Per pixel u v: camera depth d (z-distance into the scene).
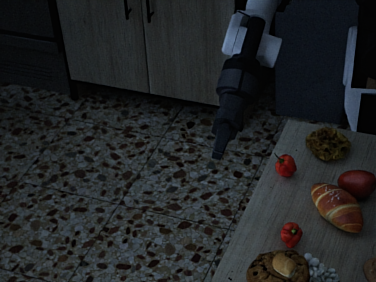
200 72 2.848
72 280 2.478
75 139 3.032
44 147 3.004
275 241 1.264
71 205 2.745
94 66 3.023
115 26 2.839
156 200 2.742
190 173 2.843
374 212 1.303
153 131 3.043
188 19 2.695
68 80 3.159
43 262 2.544
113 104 3.196
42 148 3.000
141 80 2.985
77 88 3.209
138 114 3.135
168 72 2.905
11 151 2.995
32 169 2.907
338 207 1.252
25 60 3.214
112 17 2.813
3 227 2.678
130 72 2.976
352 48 1.667
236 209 2.686
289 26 2.745
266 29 1.587
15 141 3.042
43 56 3.158
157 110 3.149
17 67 3.262
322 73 2.853
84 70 3.059
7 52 3.219
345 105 1.694
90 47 2.959
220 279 1.209
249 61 1.474
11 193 2.810
